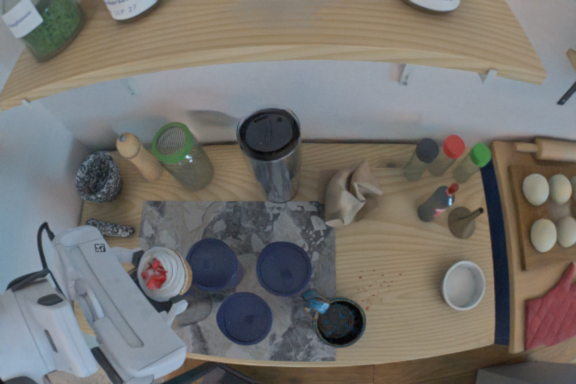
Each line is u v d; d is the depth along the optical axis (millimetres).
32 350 161
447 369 1252
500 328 589
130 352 234
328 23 232
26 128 471
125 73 239
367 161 680
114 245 629
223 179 675
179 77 503
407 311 569
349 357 543
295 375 1288
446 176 663
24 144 469
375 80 518
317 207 646
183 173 683
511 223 599
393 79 512
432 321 558
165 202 658
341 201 573
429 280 588
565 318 497
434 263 599
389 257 608
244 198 659
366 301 580
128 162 699
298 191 661
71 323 176
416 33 229
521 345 500
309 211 643
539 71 218
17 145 446
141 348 245
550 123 578
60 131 598
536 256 551
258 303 470
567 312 502
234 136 704
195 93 550
